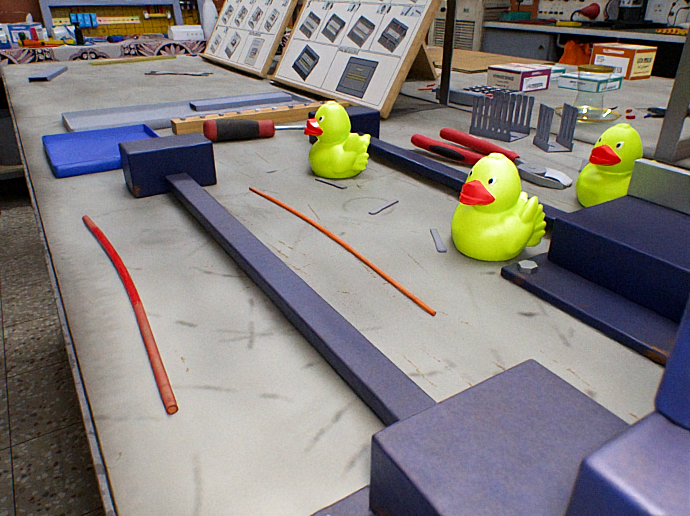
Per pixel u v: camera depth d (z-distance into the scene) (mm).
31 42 2464
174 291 390
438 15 3936
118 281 403
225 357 321
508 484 180
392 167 656
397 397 261
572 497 119
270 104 975
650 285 350
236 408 282
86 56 2521
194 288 394
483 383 226
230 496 234
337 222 504
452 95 1007
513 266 409
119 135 772
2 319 1806
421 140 700
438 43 4093
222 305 373
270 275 371
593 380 303
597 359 320
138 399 288
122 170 643
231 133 750
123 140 747
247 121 758
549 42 2772
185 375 306
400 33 895
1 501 1171
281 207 537
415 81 1244
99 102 1012
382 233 482
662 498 104
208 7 2769
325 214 521
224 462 250
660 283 344
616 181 510
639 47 1256
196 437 264
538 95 1090
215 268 421
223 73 1348
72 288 393
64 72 1355
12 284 2017
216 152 713
